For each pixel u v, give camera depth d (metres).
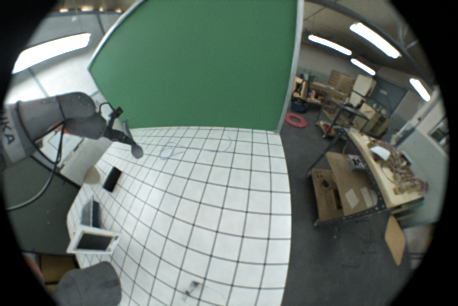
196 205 0.384
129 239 0.261
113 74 0.412
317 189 0.881
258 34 0.244
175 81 0.487
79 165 0.496
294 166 1.293
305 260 0.521
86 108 0.123
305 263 0.499
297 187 1.089
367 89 1.048
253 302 0.118
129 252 0.220
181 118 0.715
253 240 0.277
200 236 0.301
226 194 0.407
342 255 0.372
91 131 0.170
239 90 0.483
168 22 0.213
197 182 0.454
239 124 0.660
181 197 0.409
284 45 0.249
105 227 0.268
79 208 0.294
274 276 0.174
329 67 2.409
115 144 0.802
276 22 0.180
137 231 0.293
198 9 0.175
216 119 0.668
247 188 0.414
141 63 0.382
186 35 0.277
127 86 0.513
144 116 0.758
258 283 0.167
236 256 0.245
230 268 0.217
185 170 0.503
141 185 0.456
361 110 1.514
